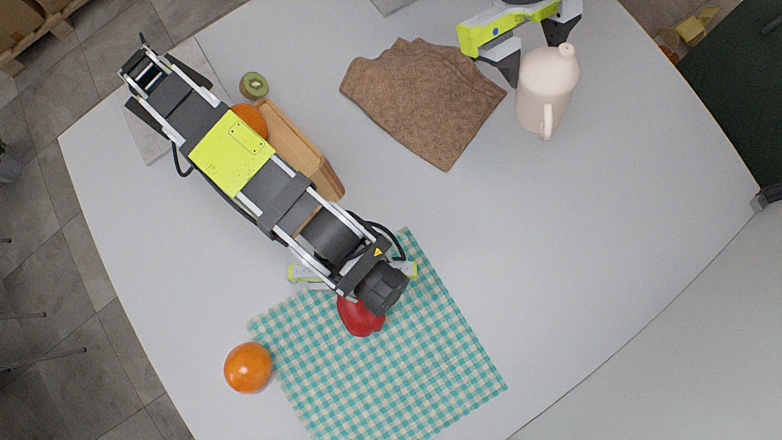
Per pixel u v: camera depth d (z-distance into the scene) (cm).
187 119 45.1
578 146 77.9
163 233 74.9
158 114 44.5
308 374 70.2
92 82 179.3
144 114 76.7
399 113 75.8
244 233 74.9
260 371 64.0
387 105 74.7
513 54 43.7
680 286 72.6
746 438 30.1
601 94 80.0
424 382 69.9
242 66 81.4
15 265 162.0
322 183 68.8
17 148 173.4
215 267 73.7
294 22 83.3
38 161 171.9
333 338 71.3
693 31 173.2
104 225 75.3
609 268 73.4
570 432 55.8
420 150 76.1
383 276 49.8
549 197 76.0
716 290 61.4
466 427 68.5
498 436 68.1
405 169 77.0
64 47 184.2
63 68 181.6
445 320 71.8
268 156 45.5
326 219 45.3
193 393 69.4
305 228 46.0
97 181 77.0
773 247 56.9
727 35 96.0
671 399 45.2
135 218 75.5
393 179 76.7
